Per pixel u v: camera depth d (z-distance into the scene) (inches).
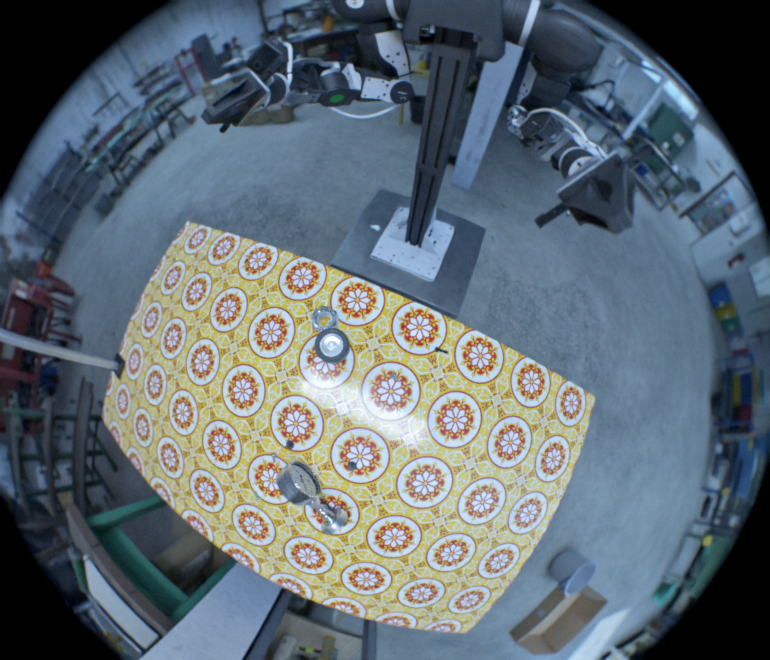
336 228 51.43
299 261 18.65
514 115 10.24
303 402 16.32
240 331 17.40
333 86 9.30
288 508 14.60
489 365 16.90
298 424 15.99
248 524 14.11
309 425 15.99
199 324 17.55
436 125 12.41
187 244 19.52
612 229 4.64
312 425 16.00
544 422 15.92
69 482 28.29
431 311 17.73
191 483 14.59
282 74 7.44
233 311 17.76
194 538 26.66
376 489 15.06
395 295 17.99
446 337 17.32
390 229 29.62
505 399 16.36
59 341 38.44
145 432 15.31
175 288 18.38
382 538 14.18
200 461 15.09
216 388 16.43
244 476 15.03
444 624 11.67
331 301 17.88
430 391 16.52
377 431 15.95
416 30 4.95
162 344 17.16
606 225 5.02
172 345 17.15
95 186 74.47
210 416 15.94
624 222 4.11
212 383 16.50
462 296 28.06
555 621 26.64
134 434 15.17
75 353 10.15
